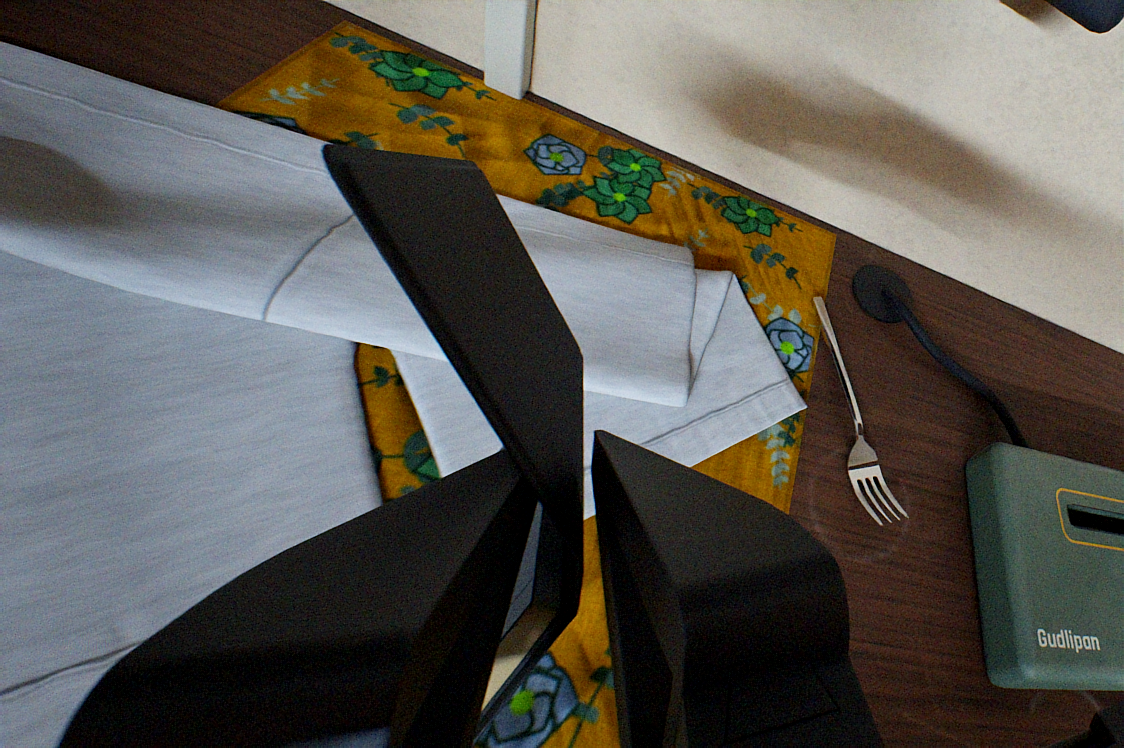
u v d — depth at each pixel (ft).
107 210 0.876
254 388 0.873
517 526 0.335
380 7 1.330
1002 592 1.217
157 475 0.774
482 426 0.993
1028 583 1.207
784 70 1.401
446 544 0.228
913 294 1.767
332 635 0.169
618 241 1.311
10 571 0.675
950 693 1.154
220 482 0.800
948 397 1.601
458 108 1.332
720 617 0.208
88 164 0.923
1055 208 1.681
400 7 1.328
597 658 0.908
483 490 0.284
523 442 0.322
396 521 0.242
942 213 1.714
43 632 0.663
